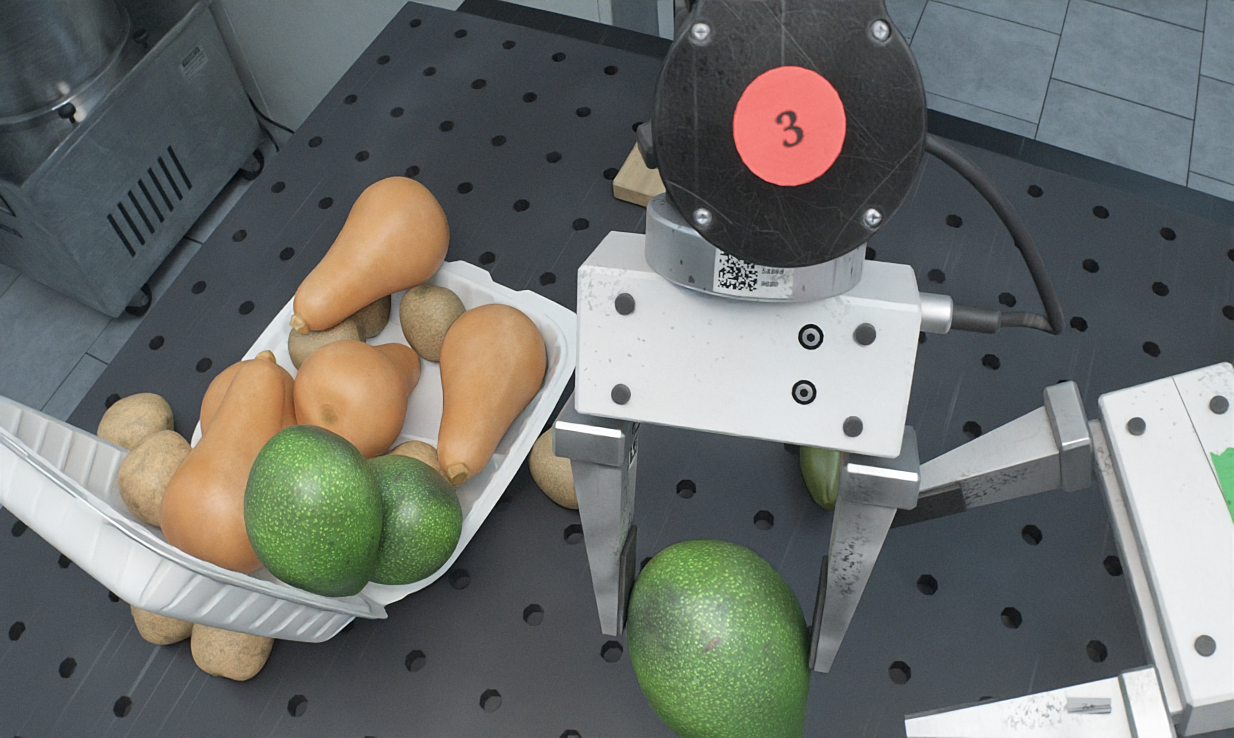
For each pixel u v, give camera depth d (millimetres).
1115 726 268
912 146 196
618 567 329
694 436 605
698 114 198
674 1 598
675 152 202
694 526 572
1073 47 2130
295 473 408
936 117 743
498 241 707
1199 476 284
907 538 555
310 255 718
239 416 509
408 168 759
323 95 1933
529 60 817
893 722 499
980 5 2234
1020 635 517
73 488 348
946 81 2095
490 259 709
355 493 421
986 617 524
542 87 796
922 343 640
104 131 1649
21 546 603
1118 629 512
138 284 1839
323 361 536
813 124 196
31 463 362
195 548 475
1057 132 1984
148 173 1777
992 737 284
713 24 191
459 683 532
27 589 585
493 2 873
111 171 1692
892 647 521
